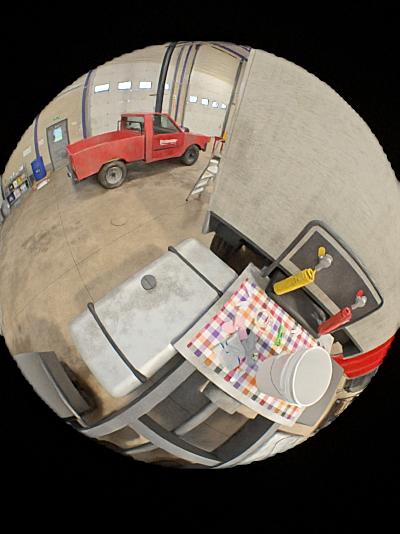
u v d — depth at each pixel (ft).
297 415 1.531
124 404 3.261
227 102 23.584
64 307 4.795
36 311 4.100
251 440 1.353
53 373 1.716
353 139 0.966
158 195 10.479
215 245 6.345
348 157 1.262
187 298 3.154
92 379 3.495
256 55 0.748
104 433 0.927
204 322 2.779
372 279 1.490
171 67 10.562
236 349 2.473
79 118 9.610
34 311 4.045
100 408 2.802
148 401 1.737
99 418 2.440
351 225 1.806
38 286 4.807
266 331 2.795
